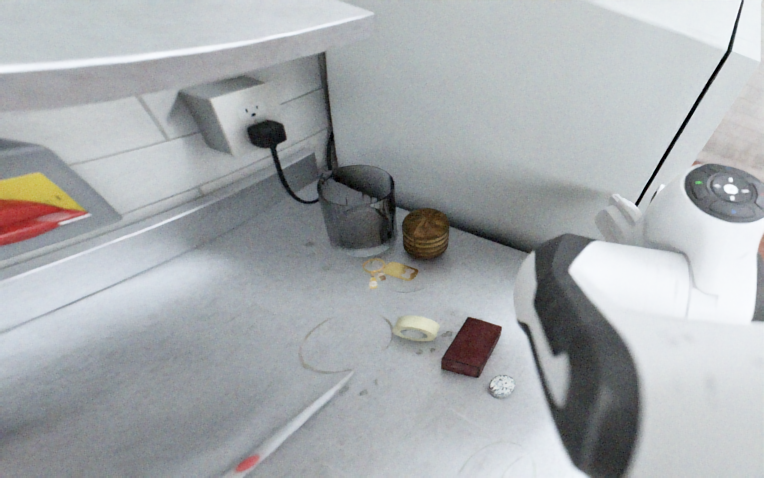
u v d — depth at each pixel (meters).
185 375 0.422
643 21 0.484
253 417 0.412
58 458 0.372
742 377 0.116
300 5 0.297
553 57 0.522
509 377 0.526
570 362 0.145
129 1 0.234
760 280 0.326
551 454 0.474
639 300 0.279
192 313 0.463
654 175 0.655
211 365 0.433
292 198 0.626
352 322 0.514
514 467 0.449
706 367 0.124
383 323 0.530
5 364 0.406
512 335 0.593
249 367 0.440
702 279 0.297
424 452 0.432
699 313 0.287
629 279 0.285
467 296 0.618
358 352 0.488
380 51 0.535
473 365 0.492
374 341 0.506
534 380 0.548
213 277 0.498
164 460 0.380
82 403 0.396
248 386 0.428
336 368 0.465
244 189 0.540
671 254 0.326
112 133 0.406
